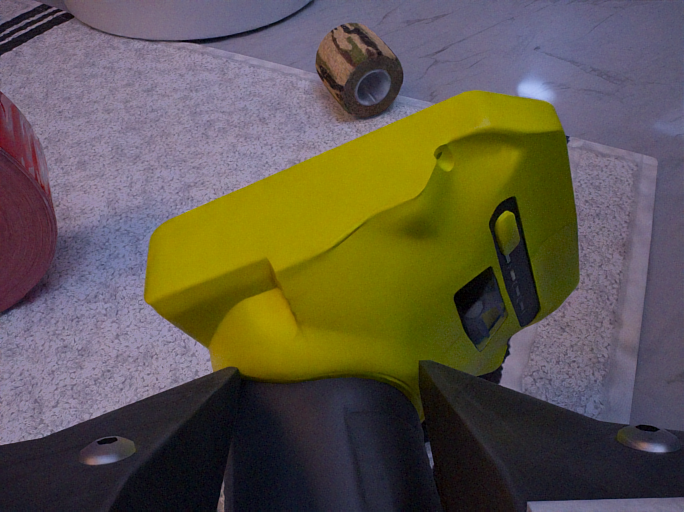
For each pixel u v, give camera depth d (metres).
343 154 0.102
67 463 0.056
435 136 0.094
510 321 0.126
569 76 0.401
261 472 0.092
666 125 0.358
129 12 0.418
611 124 0.360
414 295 0.098
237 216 0.105
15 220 0.222
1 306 0.252
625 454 0.053
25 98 0.384
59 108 0.374
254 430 0.098
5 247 0.230
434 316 0.103
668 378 0.234
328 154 0.104
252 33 0.454
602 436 0.058
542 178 0.104
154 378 0.233
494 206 0.098
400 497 0.087
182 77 0.400
